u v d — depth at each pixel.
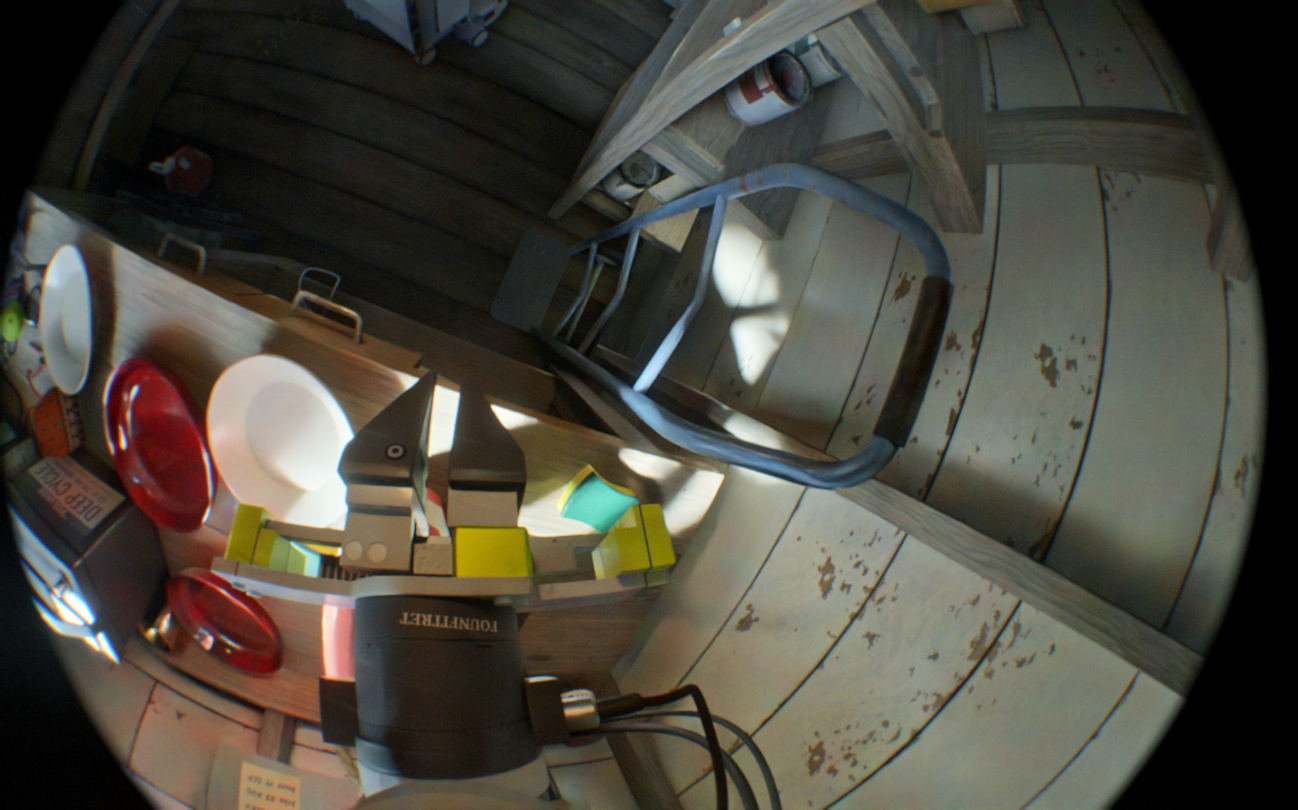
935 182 0.276
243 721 0.185
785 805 0.270
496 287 1.132
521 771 0.054
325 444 0.297
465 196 1.008
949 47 0.205
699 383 0.863
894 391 0.246
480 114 0.942
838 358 0.547
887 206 0.256
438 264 1.033
